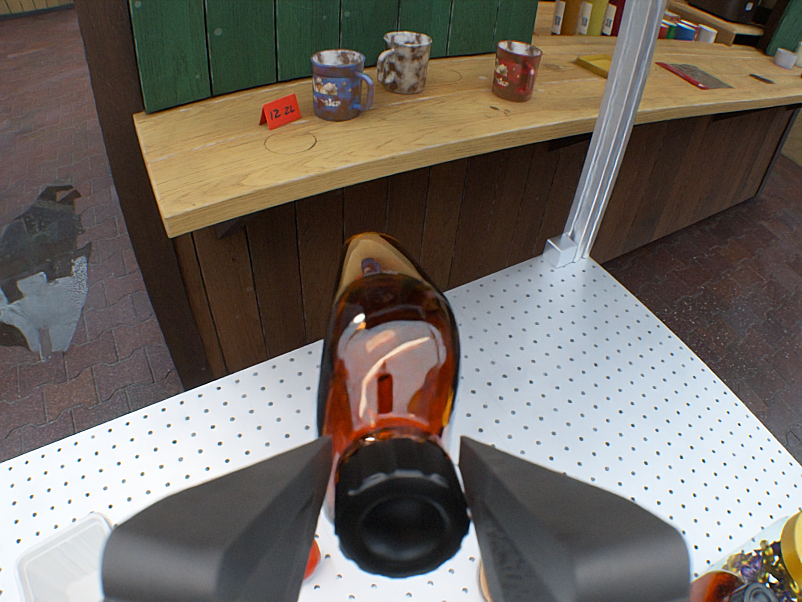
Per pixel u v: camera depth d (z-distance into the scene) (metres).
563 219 1.702
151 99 0.752
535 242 1.708
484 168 1.346
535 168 1.453
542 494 0.091
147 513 0.075
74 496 0.508
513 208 1.524
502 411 0.645
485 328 0.741
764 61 1.572
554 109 0.866
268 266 1.191
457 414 0.638
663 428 0.635
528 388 0.672
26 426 1.356
